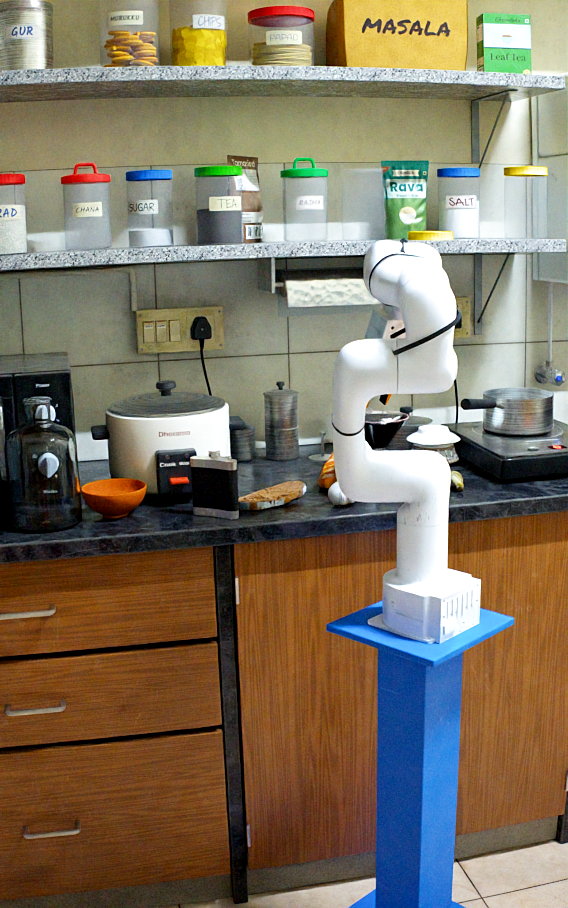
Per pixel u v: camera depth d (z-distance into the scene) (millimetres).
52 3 2046
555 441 2066
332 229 2282
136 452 1892
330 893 1992
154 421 1869
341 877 2033
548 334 2421
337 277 2100
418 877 1636
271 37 1947
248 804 1905
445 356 1394
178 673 1814
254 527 1762
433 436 2081
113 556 1741
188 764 1857
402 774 1623
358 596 1863
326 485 1962
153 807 1860
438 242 2074
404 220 2222
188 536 1738
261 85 2010
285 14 1937
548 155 2280
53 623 1741
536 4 2286
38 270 2152
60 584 1730
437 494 1520
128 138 2146
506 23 2100
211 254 1974
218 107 2176
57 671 1761
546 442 2059
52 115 2098
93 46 2086
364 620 1616
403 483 1516
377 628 1582
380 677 1621
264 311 2286
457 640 1525
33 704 1763
